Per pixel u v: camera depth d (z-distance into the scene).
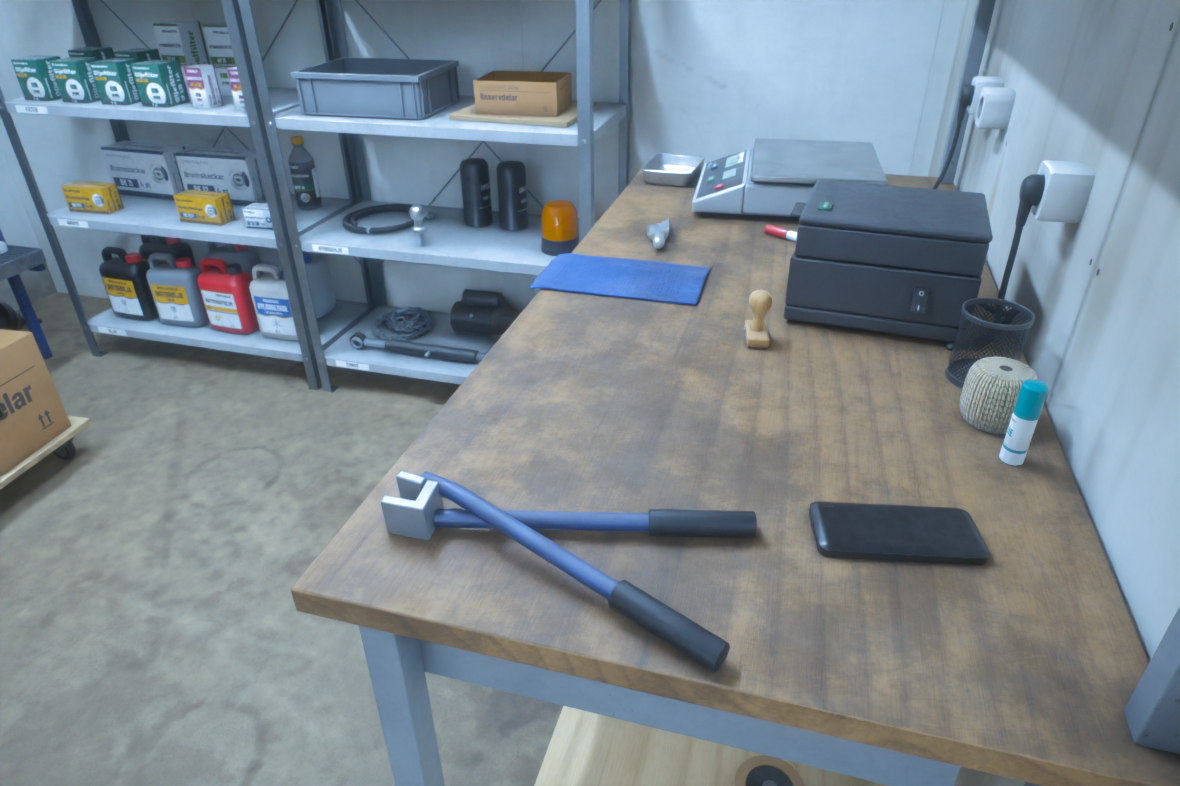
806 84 2.246
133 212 2.740
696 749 1.325
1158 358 0.705
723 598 0.686
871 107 2.229
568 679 0.766
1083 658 0.626
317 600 0.699
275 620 1.844
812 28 2.171
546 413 0.950
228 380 2.831
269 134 2.298
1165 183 0.740
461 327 2.771
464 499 0.746
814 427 0.916
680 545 0.745
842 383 1.003
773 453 0.872
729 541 0.749
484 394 0.990
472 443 0.896
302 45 2.619
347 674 1.708
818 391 0.987
